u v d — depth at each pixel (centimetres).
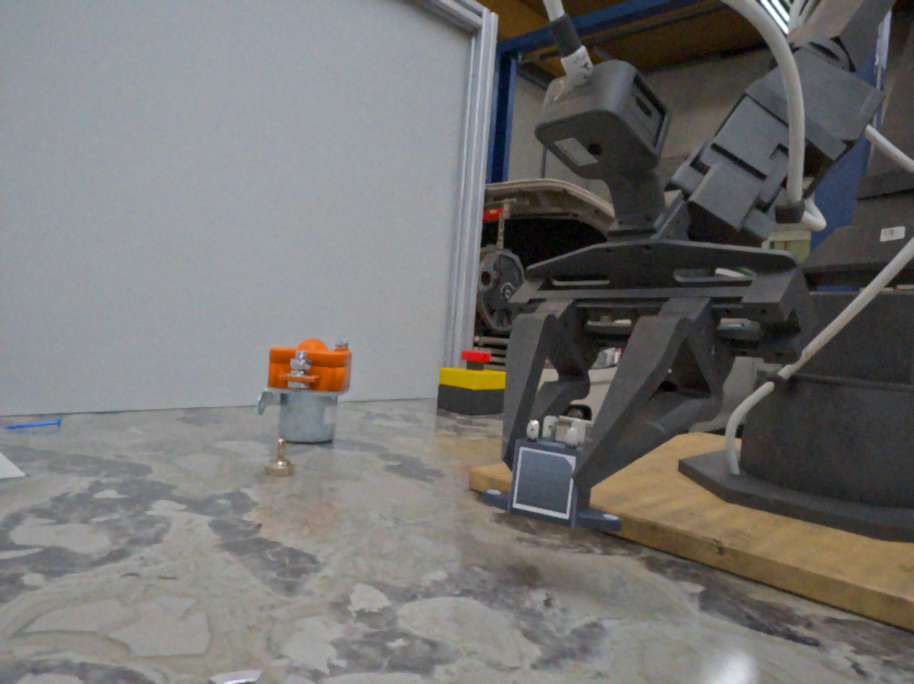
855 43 38.1
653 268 30.5
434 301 93.6
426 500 40.3
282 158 74.4
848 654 23.9
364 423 67.8
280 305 75.6
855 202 392.7
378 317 86.4
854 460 38.3
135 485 38.7
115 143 61.6
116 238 62.3
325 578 27.2
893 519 35.0
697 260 28.6
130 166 62.8
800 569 29.0
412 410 80.4
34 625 21.5
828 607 28.2
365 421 69.1
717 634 24.7
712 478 42.1
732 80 852.5
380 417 72.7
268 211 73.7
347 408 77.9
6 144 55.5
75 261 59.9
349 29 79.8
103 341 62.1
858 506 37.4
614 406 25.8
